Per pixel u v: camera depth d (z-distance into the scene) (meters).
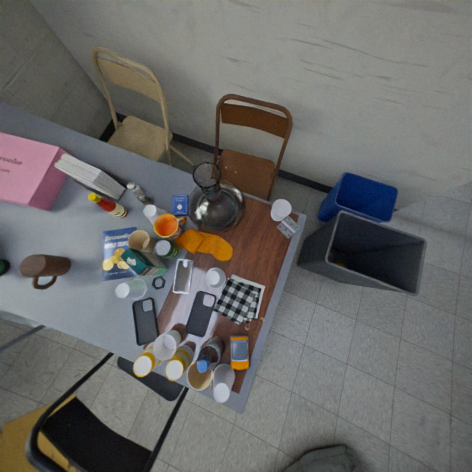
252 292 0.704
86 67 1.346
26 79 1.155
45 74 1.216
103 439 0.694
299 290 1.431
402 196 1.326
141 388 1.292
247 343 0.627
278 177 1.649
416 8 0.613
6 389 1.307
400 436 1.239
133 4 0.883
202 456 1.213
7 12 1.042
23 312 0.711
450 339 1.359
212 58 0.938
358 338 1.355
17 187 0.743
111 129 1.697
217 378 0.600
